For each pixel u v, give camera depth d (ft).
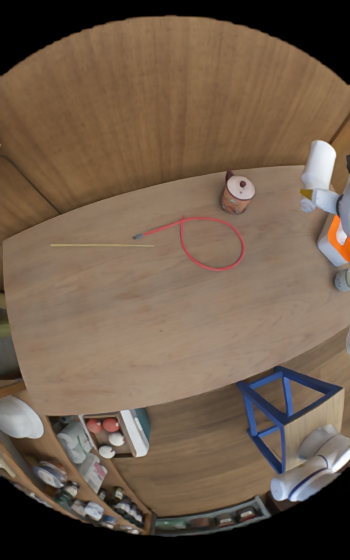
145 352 1.906
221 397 4.088
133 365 1.884
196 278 2.026
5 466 0.938
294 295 1.987
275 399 4.032
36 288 2.017
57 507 0.854
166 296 1.998
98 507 1.841
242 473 3.598
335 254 1.886
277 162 2.403
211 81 1.107
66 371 1.864
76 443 2.987
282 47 0.517
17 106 0.786
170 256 2.065
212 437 3.892
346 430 3.586
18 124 0.957
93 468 2.986
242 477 3.560
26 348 1.899
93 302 1.991
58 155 1.486
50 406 1.782
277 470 2.001
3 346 3.568
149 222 2.130
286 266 2.042
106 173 1.966
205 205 2.162
